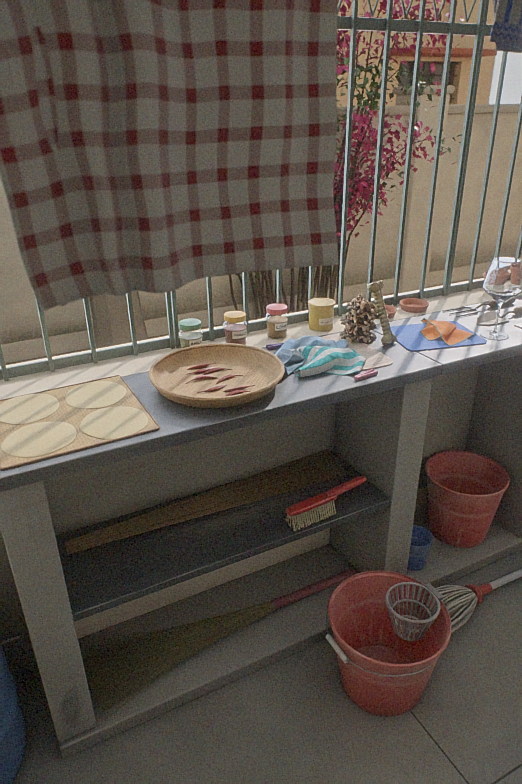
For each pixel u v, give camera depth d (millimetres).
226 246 839
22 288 4143
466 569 2084
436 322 1803
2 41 606
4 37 606
